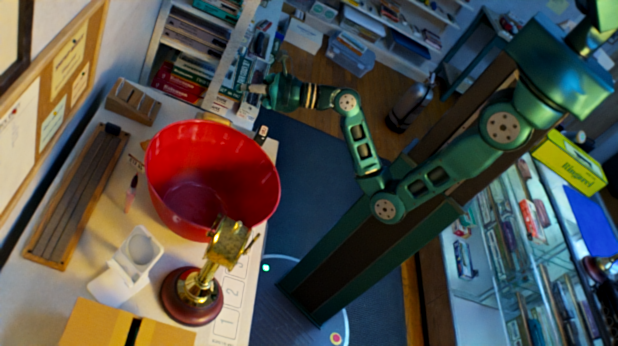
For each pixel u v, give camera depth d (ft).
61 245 2.477
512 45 2.463
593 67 2.380
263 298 5.253
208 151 3.261
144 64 5.329
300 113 9.424
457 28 12.367
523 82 2.393
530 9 12.578
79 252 2.565
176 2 4.822
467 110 3.310
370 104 11.082
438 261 7.317
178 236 2.982
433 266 7.390
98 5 2.405
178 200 3.147
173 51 5.932
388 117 10.737
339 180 8.607
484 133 2.646
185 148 3.161
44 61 1.941
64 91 2.507
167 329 2.216
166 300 2.601
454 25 12.308
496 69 3.063
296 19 11.452
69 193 2.710
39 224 2.506
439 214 3.795
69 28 2.145
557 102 2.329
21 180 2.309
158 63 6.088
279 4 9.032
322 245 4.752
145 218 2.944
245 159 3.267
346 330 5.511
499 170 3.349
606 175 16.539
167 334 2.199
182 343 2.207
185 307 2.557
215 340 2.637
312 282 5.088
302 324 5.271
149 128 3.461
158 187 3.042
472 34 13.372
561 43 2.321
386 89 12.027
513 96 2.441
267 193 3.120
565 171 6.088
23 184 2.361
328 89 3.181
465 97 3.278
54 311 2.280
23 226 2.767
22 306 2.210
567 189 5.989
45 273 2.383
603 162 16.841
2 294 2.195
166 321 2.567
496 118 2.553
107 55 3.340
